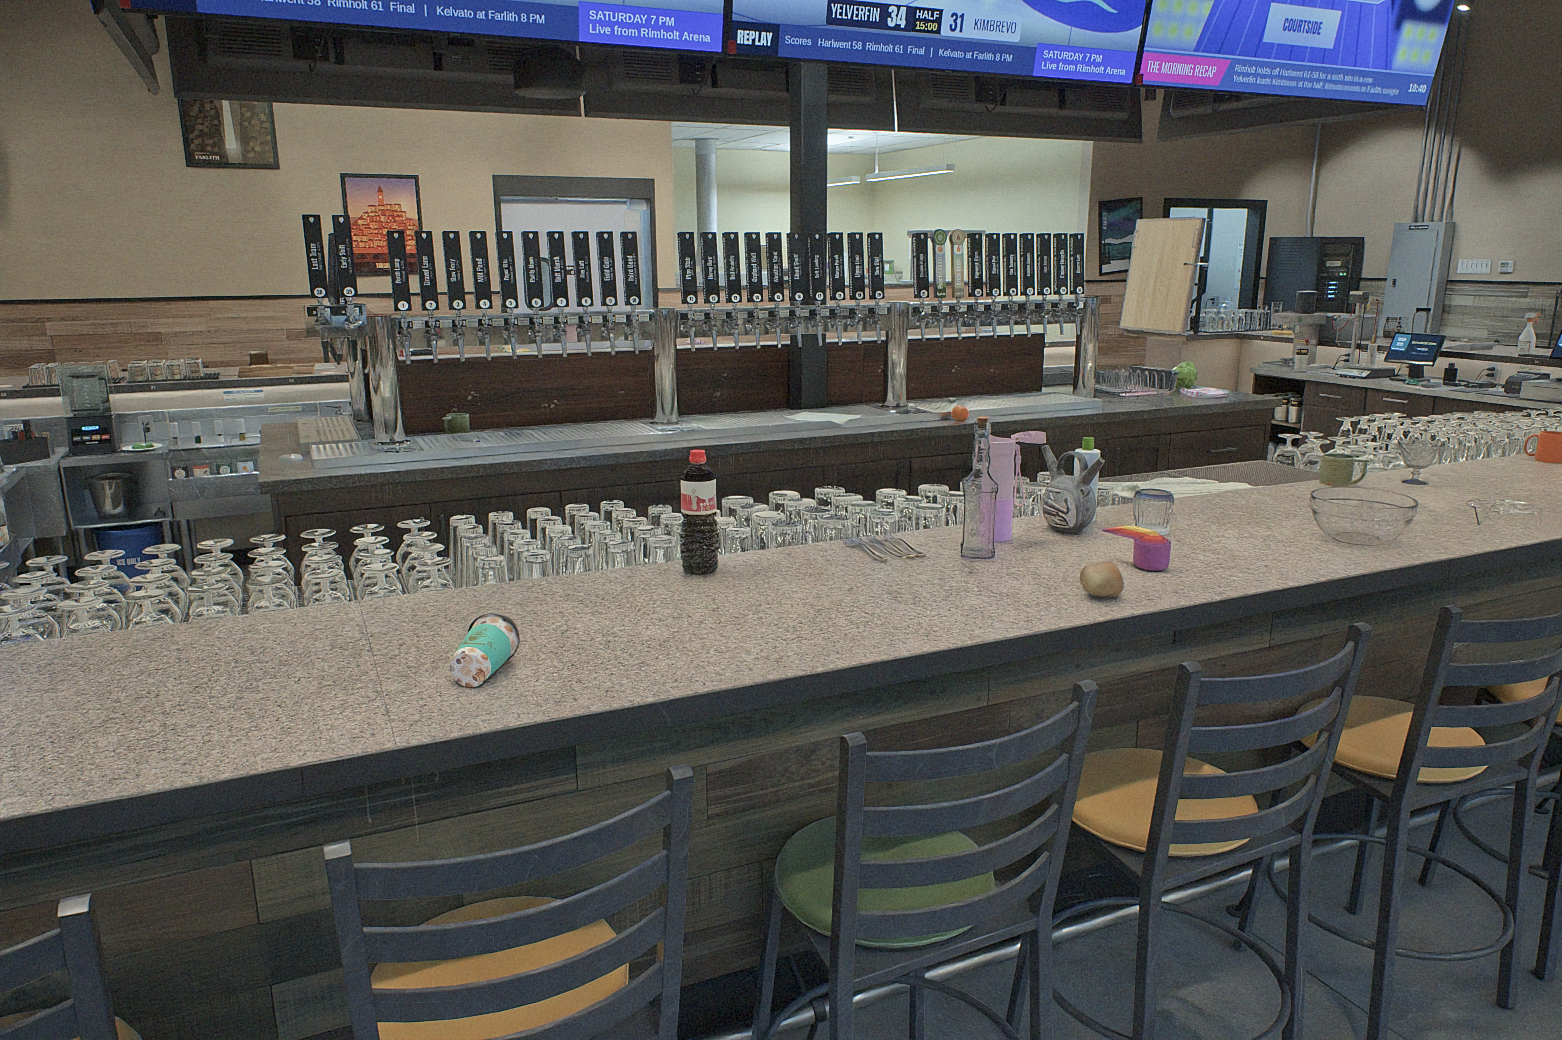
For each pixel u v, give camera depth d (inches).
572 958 56.98
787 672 71.48
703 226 463.32
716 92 208.05
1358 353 320.00
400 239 151.02
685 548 92.69
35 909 65.79
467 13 123.81
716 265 170.65
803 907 74.18
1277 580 90.88
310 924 73.07
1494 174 382.09
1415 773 89.60
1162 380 220.17
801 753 86.78
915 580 91.20
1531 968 107.20
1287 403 324.80
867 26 143.87
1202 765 93.06
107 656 74.68
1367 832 112.13
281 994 73.35
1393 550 99.75
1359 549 100.12
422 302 153.25
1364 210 428.67
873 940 71.68
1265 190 435.04
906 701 90.01
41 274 272.34
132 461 215.89
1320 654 110.98
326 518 144.35
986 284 193.26
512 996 55.60
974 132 234.26
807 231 185.35
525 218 321.72
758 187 514.15
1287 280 434.08
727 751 83.81
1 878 64.64
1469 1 304.21
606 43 131.25
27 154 265.78
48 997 67.17
